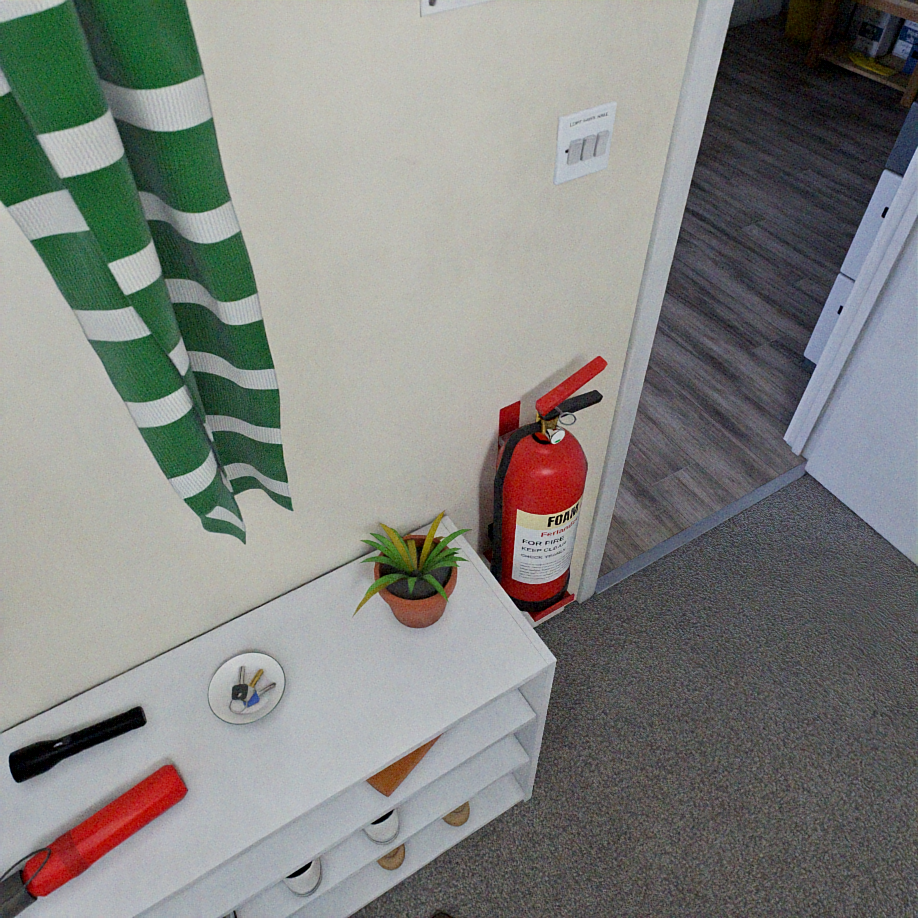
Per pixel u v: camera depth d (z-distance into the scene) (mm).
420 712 1069
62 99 516
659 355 2534
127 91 558
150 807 947
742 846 1518
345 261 867
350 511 1173
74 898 917
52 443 816
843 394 1954
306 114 733
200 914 1071
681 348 2558
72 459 843
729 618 1863
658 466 2200
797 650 1805
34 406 778
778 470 2187
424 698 1083
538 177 941
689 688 1742
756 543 2014
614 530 2046
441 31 752
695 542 2018
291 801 990
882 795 1583
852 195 3225
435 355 1048
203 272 691
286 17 668
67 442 825
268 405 846
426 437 1156
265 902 1249
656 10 875
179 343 684
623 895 1461
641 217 1094
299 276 847
